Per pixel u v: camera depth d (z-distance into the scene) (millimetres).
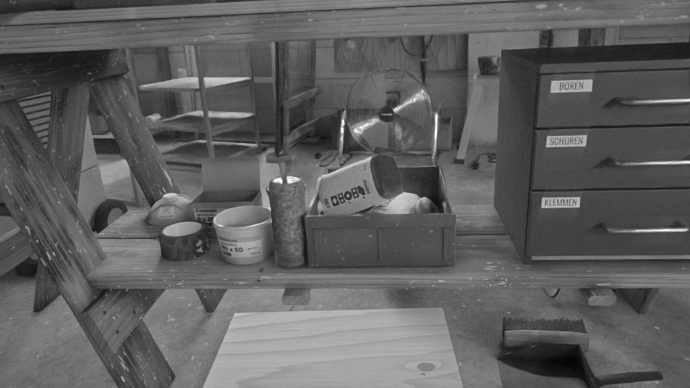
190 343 1421
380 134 2910
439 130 3155
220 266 1126
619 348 1317
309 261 1087
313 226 1056
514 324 1340
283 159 3079
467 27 809
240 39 842
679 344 1321
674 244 1015
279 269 1100
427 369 1247
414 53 3281
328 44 3418
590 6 786
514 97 1127
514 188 1142
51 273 1042
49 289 1631
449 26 810
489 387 1205
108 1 854
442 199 1251
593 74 923
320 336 1394
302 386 1210
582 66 918
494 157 3008
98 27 853
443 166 2885
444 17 807
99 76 1357
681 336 1352
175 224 1222
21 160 1046
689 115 933
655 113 936
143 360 1199
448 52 3228
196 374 1296
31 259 1794
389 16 812
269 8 817
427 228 1042
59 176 1133
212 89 2857
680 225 987
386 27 818
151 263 1155
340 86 3489
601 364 1263
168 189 1546
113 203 2072
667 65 906
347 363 1282
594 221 1012
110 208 2056
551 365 1265
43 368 1347
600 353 1302
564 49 1182
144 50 3767
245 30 836
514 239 1151
